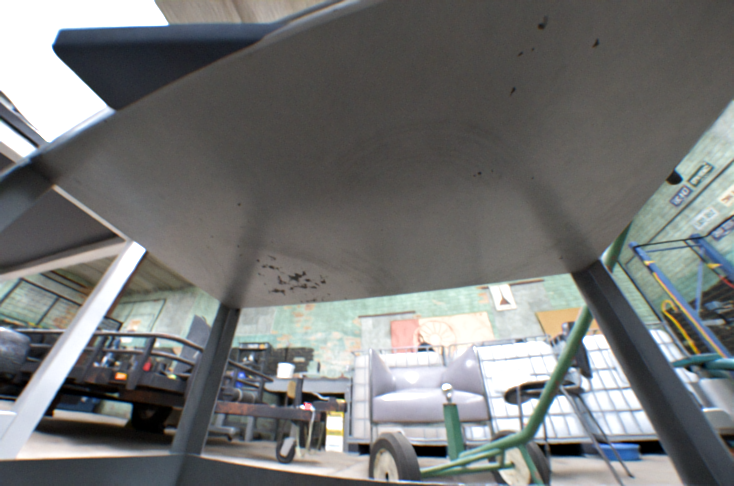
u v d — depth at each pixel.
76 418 3.056
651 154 0.243
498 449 0.716
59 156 0.274
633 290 3.437
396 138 0.254
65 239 0.801
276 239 0.395
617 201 0.300
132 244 0.702
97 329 3.441
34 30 0.490
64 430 1.840
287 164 0.284
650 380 0.318
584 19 0.162
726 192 2.207
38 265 0.882
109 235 0.772
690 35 0.161
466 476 1.365
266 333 4.925
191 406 0.474
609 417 2.011
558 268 0.432
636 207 0.305
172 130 0.249
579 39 0.172
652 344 0.317
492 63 0.192
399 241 0.388
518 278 0.463
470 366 1.410
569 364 0.623
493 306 3.991
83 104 0.587
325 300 0.561
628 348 0.349
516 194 0.302
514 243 0.380
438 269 0.446
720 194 2.264
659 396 0.304
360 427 2.589
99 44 0.171
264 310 5.302
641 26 0.161
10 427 0.405
